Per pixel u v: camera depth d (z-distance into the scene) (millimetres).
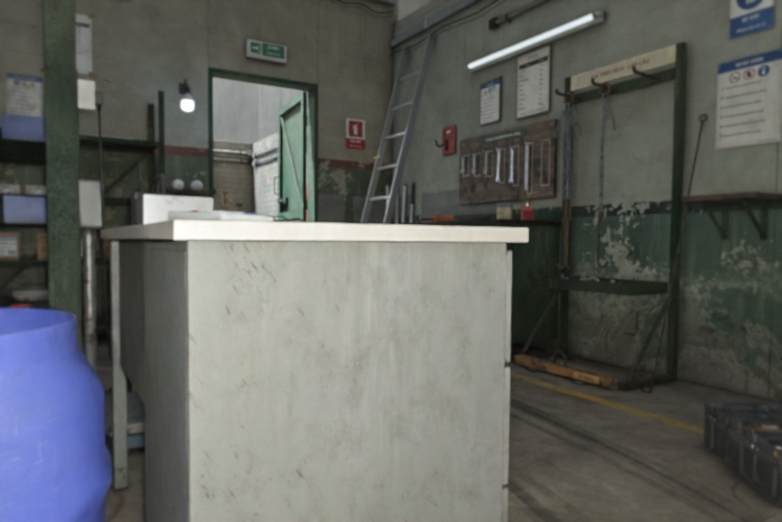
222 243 762
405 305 914
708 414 2043
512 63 4093
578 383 2941
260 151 8561
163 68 4434
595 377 2891
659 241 3136
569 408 2516
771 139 2643
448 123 4749
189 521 758
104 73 4228
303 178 5234
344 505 873
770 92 2643
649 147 3179
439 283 947
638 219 3245
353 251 862
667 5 3074
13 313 857
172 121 4483
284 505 823
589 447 2040
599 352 3489
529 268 3595
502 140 4154
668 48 3009
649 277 3192
